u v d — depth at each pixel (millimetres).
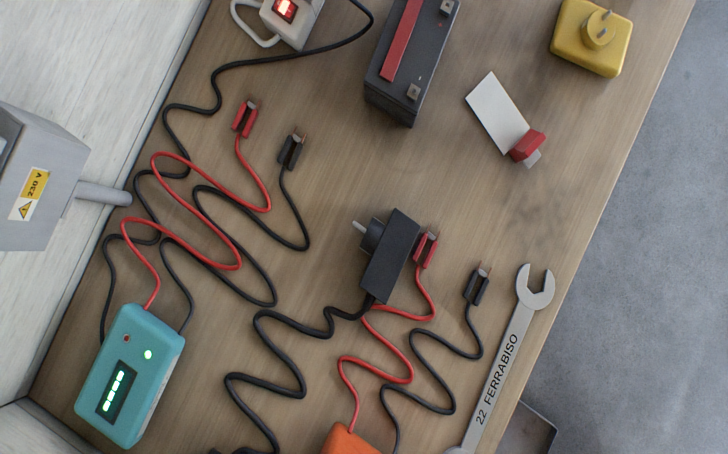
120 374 633
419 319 681
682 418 1575
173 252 689
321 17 697
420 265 688
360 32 668
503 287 688
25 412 659
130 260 688
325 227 690
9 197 427
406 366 685
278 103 694
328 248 689
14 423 630
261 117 693
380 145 693
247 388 684
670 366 1579
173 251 689
